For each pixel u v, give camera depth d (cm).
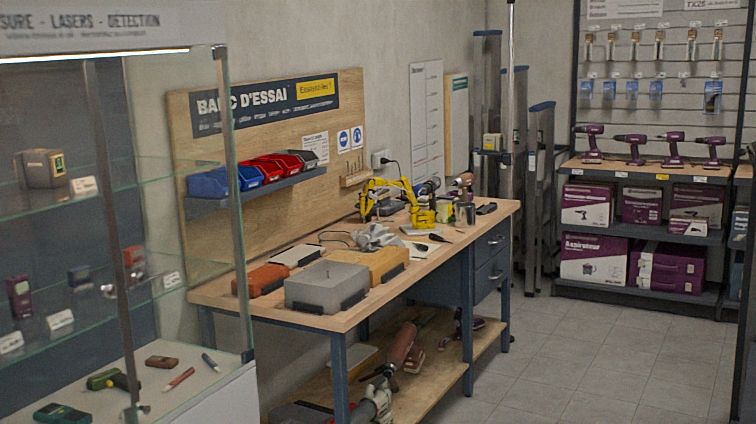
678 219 438.7
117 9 176.1
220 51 208.5
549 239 514.2
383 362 358.3
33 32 157.5
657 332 425.5
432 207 356.8
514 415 341.5
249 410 237.1
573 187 460.7
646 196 455.6
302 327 248.9
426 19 423.3
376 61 376.7
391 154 401.0
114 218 180.6
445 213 344.5
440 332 390.6
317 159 302.3
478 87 473.4
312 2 322.0
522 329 435.9
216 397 221.9
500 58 498.9
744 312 297.3
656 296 449.2
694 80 446.1
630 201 460.9
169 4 190.5
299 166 291.7
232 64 279.5
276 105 302.2
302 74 318.1
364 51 365.1
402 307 431.5
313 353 349.9
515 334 429.3
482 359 399.0
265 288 262.3
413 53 412.8
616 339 418.1
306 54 321.6
